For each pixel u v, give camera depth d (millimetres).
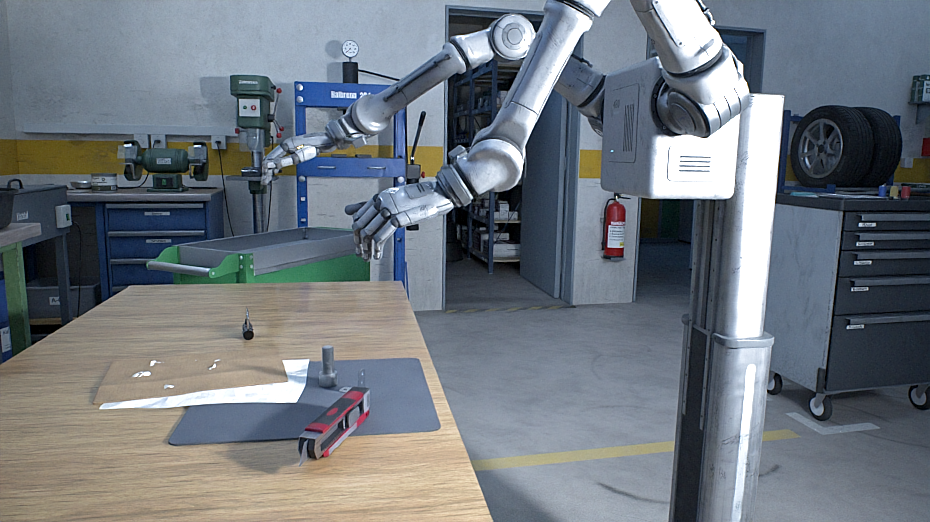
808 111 5017
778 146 1163
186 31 3922
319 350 1267
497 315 4447
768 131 1151
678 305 4841
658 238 8337
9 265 1975
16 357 1182
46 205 2846
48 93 3801
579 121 4592
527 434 2557
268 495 728
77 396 1003
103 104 3880
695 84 930
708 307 1270
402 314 1562
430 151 4385
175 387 1042
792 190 5096
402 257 4061
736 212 1178
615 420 2706
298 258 2290
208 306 1604
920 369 2730
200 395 1011
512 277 5836
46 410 946
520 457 2359
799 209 2735
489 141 882
